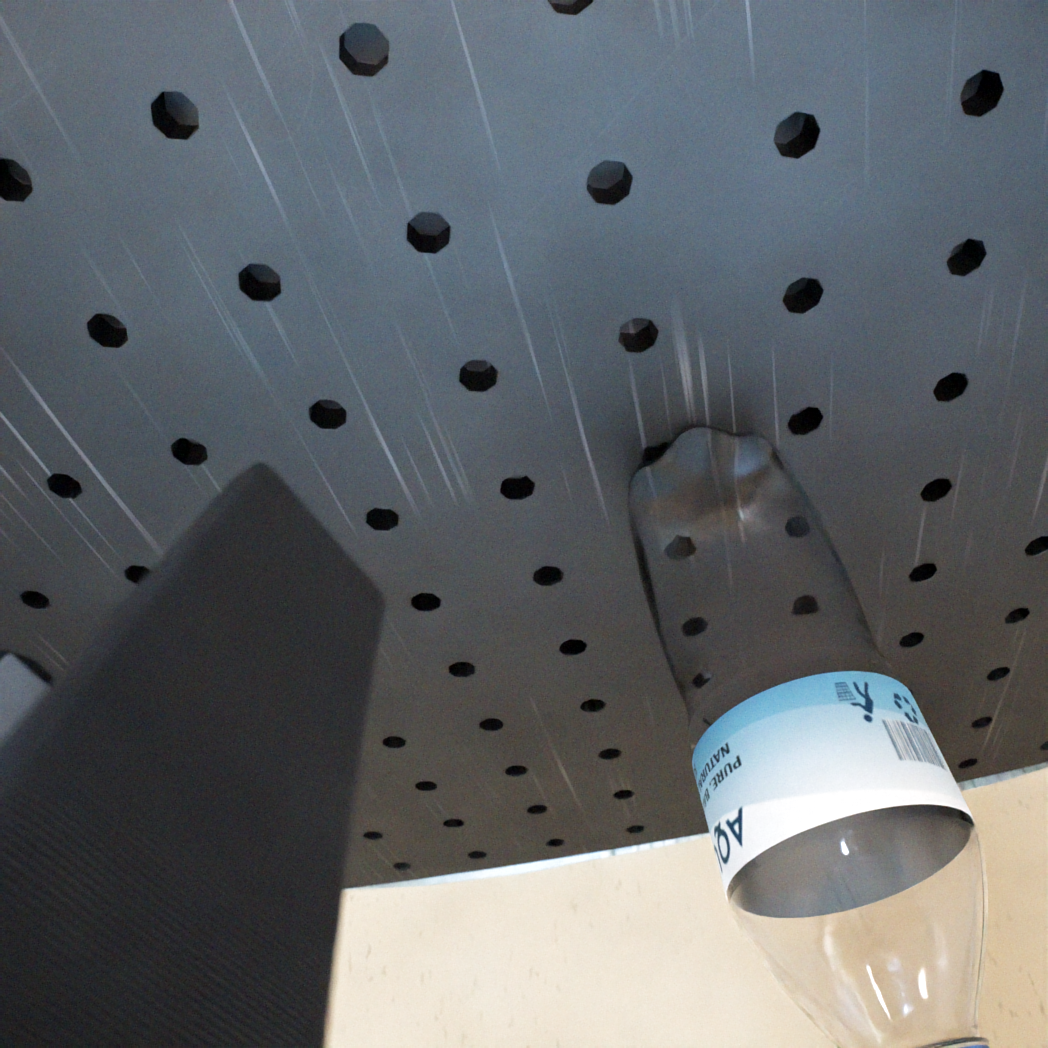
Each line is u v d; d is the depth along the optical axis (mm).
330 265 226
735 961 447
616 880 504
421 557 311
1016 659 383
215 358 245
